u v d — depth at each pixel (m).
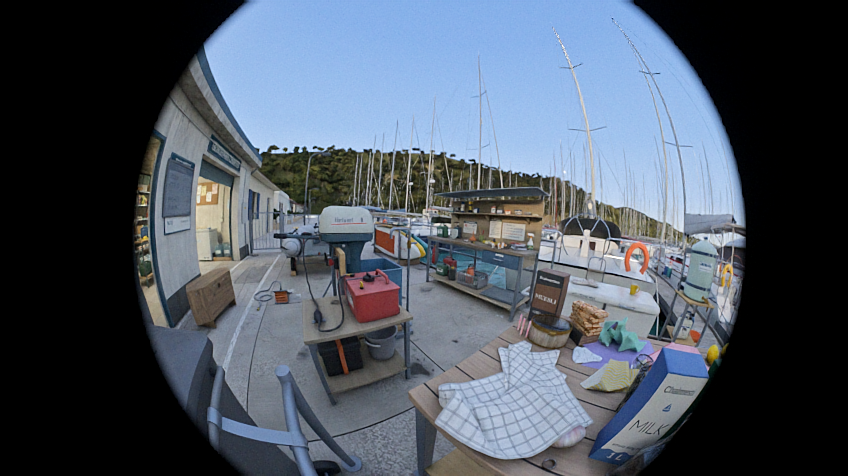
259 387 0.549
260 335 1.047
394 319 0.971
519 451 0.128
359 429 0.595
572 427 0.121
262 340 1.002
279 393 0.604
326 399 0.734
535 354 0.375
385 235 4.835
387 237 4.733
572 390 0.231
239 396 0.363
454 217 3.471
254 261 2.982
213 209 2.337
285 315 1.516
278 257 3.672
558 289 0.470
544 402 0.201
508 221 2.585
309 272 3.040
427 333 1.718
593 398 0.187
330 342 0.879
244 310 1.270
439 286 3.107
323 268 3.414
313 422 0.271
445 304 2.424
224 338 0.723
